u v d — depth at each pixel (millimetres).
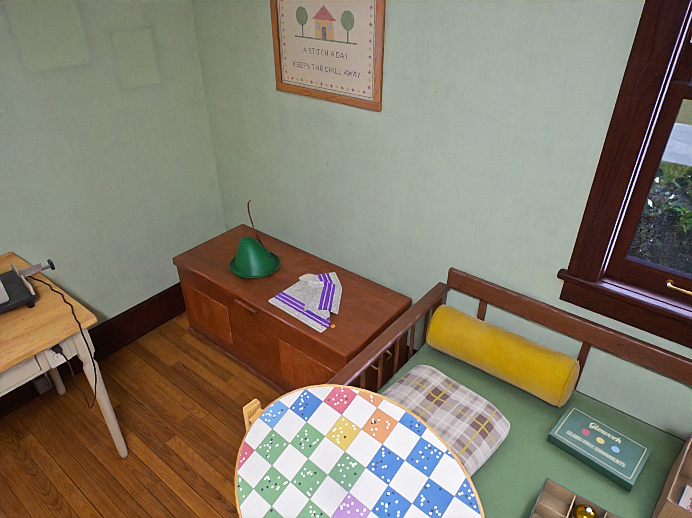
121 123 2237
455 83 1655
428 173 1876
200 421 2220
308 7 1891
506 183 1692
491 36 1518
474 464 1449
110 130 2209
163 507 1879
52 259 2199
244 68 2267
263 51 2147
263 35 2108
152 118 2348
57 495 1921
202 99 2529
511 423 1646
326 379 1988
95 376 1737
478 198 1785
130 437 2148
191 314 2546
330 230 2366
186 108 2473
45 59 1915
